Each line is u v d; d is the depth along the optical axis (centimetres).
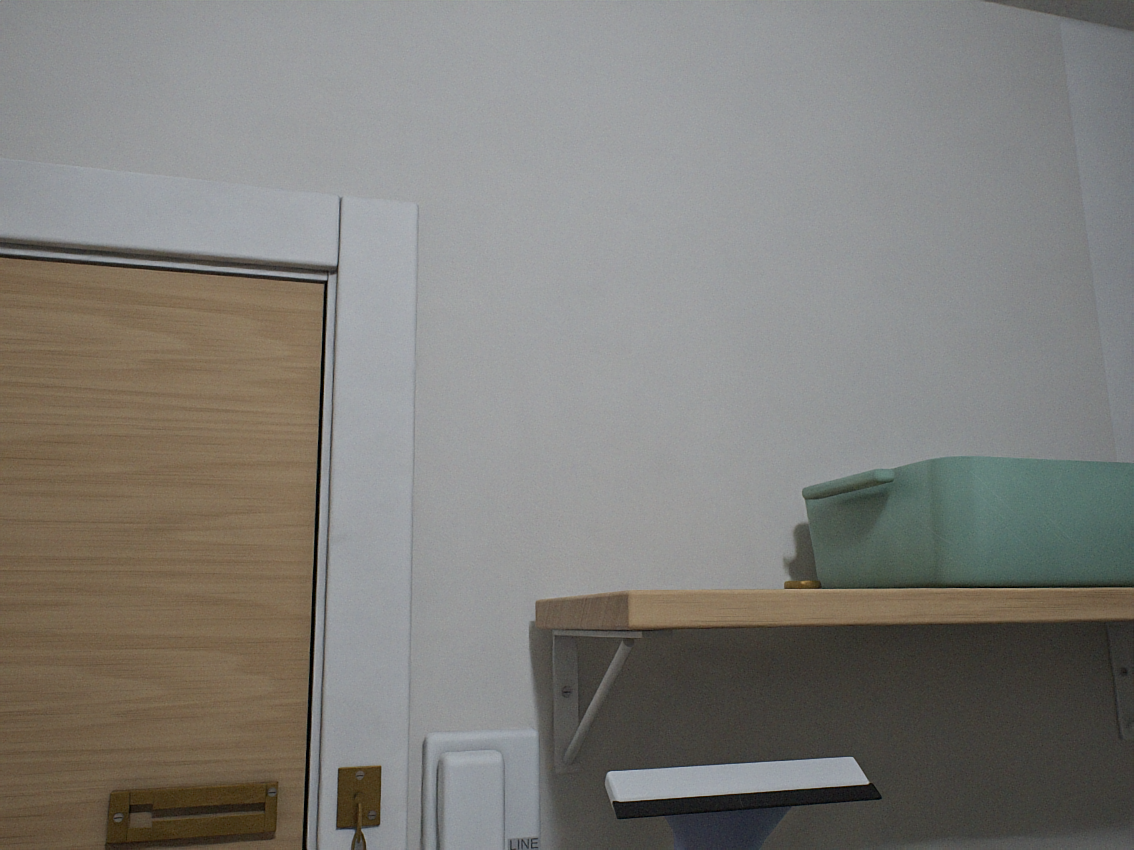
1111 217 100.1
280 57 77.7
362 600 69.8
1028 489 62.7
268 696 68.2
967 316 92.3
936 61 97.5
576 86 85.0
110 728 65.0
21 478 66.4
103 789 64.2
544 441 77.7
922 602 57.7
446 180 79.7
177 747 65.9
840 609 56.0
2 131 70.5
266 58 77.4
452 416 75.9
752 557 80.9
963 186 95.3
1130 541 64.7
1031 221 96.9
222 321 72.4
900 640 83.3
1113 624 88.8
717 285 85.1
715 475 81.4
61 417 67.9
